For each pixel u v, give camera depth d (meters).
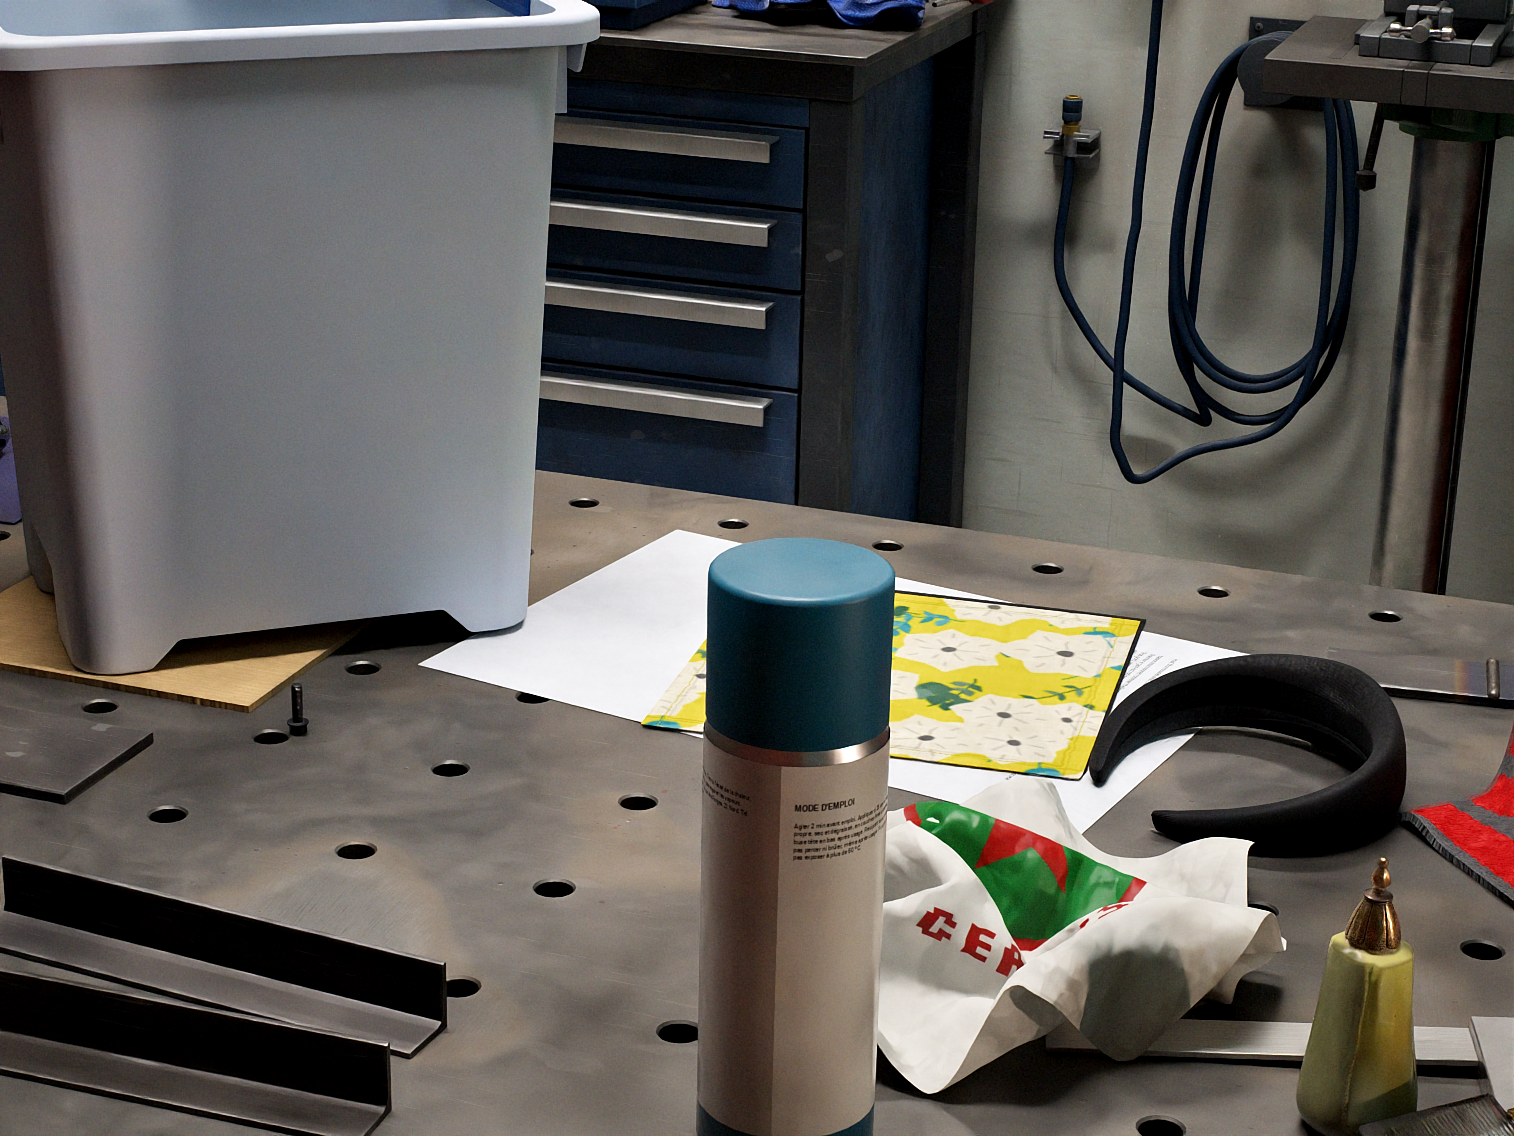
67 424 1.435
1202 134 3.482
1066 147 3.589
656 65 3.176
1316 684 1.420
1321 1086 1.078
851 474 3.305
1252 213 3.579
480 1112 1.095
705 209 3.213
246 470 1.473
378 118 1.431
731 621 0.977
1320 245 3.562
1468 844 1.332
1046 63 3.610
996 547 1.722
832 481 3.264
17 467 1.608
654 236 3.246
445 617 1.591
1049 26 3.593
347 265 1.453
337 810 1.350
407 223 1.457
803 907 1.002
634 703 1.480
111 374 1.428
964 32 3.519
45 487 1.485
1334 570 3.691
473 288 1.484
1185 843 1.336
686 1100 1.107
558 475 1.834
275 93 1.407
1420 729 1.471
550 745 1.427
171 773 1.385
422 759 1.408
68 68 1.360
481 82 1.444
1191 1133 1.092
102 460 1.443
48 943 1.210
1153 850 1.328
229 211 1.420
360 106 1.425
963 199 3.628
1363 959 1.061
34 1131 1.074
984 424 3.795
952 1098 1.113
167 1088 1.100
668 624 1.587
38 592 1.602
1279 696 1.439
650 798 1.373
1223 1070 1.138
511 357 1.506
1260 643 1.582
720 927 1.018
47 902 1.224
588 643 1.558
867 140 3.351
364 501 1.504
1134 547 3.777
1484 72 2.758
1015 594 1.646
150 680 1.484
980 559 1.701
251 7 1.627
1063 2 3.577
